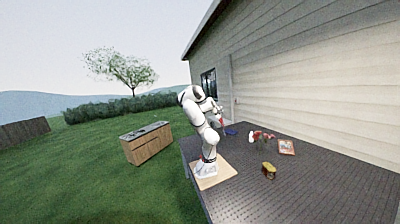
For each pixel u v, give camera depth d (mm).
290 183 667
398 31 520
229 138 1398
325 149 915
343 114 867
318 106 1039
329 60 884
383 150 675
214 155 830
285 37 1179
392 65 577
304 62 1072
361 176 602
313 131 1122
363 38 669
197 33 2718
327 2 787
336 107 907
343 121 877
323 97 983
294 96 1241
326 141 1018
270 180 717
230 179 779
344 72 811
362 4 623
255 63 1673
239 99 2232
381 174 578
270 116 1623
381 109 660
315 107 1065
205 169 819
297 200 558
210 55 2969
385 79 617
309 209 502
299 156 892
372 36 626
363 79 717
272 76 1451
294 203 546
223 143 1296
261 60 1560
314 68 1002
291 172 749
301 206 524
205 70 3481
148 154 2357
